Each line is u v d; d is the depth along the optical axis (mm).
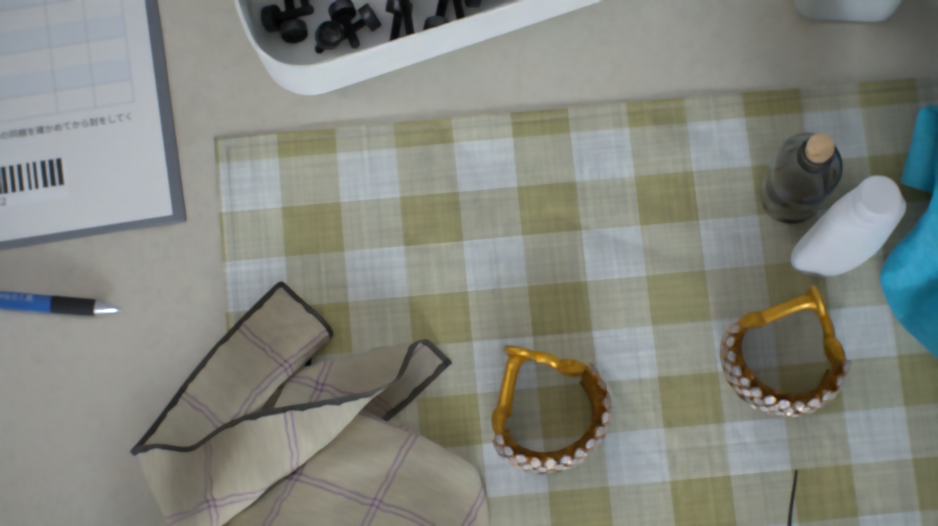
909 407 1078
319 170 1108
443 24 1109
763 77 1125
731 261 1097
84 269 1095
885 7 1103
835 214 992
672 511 1063
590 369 1047
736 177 1109
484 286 1092
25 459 1069
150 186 1103
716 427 1074
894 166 1111
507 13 1074
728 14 1134
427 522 1031
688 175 1109
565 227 1101
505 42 1129
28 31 1125
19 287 1092
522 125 1115
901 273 1081
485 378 1080
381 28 1127
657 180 1108
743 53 1128
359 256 1096
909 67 1127
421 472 1048
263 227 1100
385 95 1121
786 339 1086
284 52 1123
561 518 1062
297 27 1107
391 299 1090
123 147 1108
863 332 1087
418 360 1081
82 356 1083
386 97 1120
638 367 1082
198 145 1113
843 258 1044
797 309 1070
